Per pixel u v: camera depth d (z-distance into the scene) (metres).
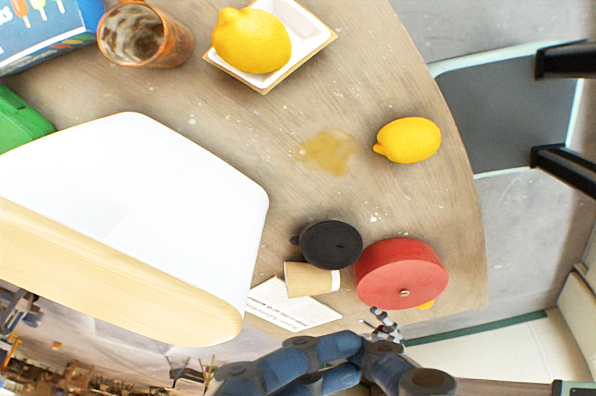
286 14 0.103
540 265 1.099
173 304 0.211
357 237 0.381
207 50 0.160
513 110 0.321
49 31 0.085
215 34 0.107
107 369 5.946
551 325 1.412
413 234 0.428
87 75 0.173
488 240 1.062
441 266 0.398
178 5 0.099
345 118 0.244
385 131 0.223
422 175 0.305
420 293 0.479
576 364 1.128
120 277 0.178
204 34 0.138
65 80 0.173
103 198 0.173
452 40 0.274
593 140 0.352
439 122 0.212
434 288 0.456
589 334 0.934
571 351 1.199
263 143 0.301
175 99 0.230
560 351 1.273
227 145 0.308
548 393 0.257
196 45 0.152
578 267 0.944
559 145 0.343
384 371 0.093
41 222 0.131
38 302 2.484
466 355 1.892
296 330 0.881
